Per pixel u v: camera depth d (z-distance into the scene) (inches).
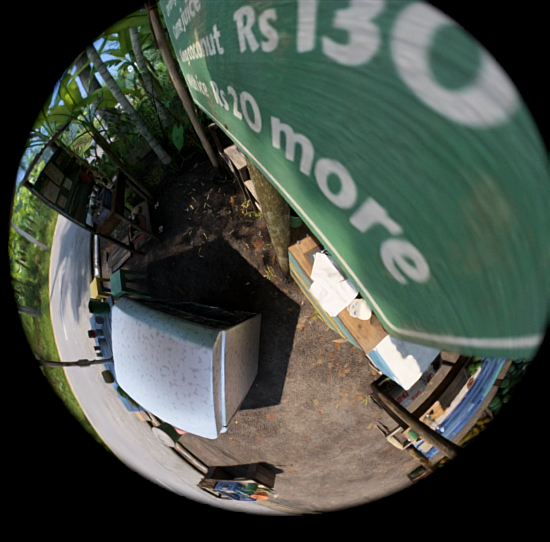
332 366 47.34
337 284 22.68
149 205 76.82
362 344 21.04
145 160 88.63
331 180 3.17
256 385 45.48
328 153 2.71
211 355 18.87
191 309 39.74
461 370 17.63
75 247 68.33
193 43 2.96
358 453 24.75
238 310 56.45
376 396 37.03
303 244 27.40
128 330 19.33
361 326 22.14
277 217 16.49
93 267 63.75
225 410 17.65
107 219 37.85
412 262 2.28
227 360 22.65
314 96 1.97
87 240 69.35
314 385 44.85
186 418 13.50
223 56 2.69
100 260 65.26
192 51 3.66
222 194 75.03
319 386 44.54
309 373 46.92
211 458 23.51
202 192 76.53
